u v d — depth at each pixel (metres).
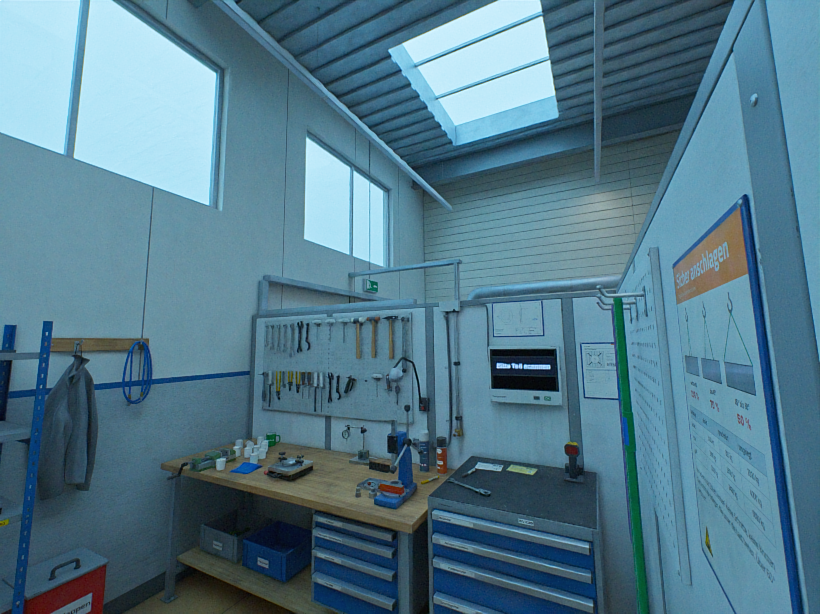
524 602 1.443
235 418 3.109
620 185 5.475
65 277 2.165
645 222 0.831
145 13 2.744
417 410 2.469
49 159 2.136
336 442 2.752
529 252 6.000
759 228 0.285
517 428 2.157
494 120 5.671
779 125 0.247
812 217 0.219
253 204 3.429
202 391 2.866
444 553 1.611
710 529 0.473
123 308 2.421
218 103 3.250
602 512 1.916
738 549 0.375
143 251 2.554
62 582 1.805
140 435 2.460
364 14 3.554
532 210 6.047
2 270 1.934
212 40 3.156
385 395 2.596
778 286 0.263
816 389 0.227
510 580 1.453
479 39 4.244
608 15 3.555
